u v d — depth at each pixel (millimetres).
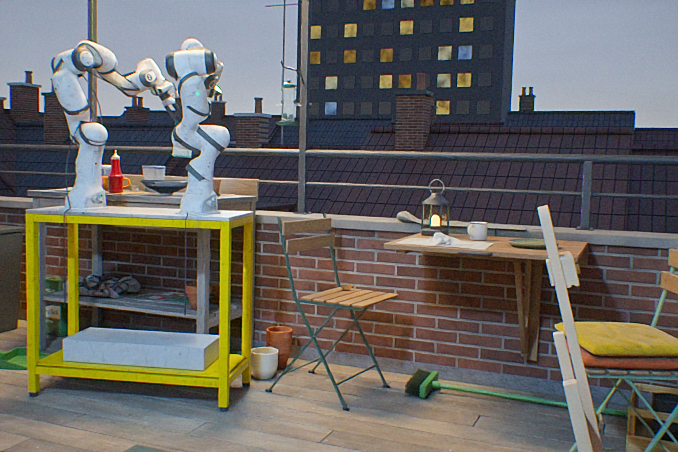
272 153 4056
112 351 3179
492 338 3490
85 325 4466
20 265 4400
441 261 3561
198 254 3493
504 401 3281
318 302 3184
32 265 3126
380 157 3816
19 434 2751
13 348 3968
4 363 3575
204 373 3090
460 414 3093
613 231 3390
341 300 3168
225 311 3013
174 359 3139
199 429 2846
